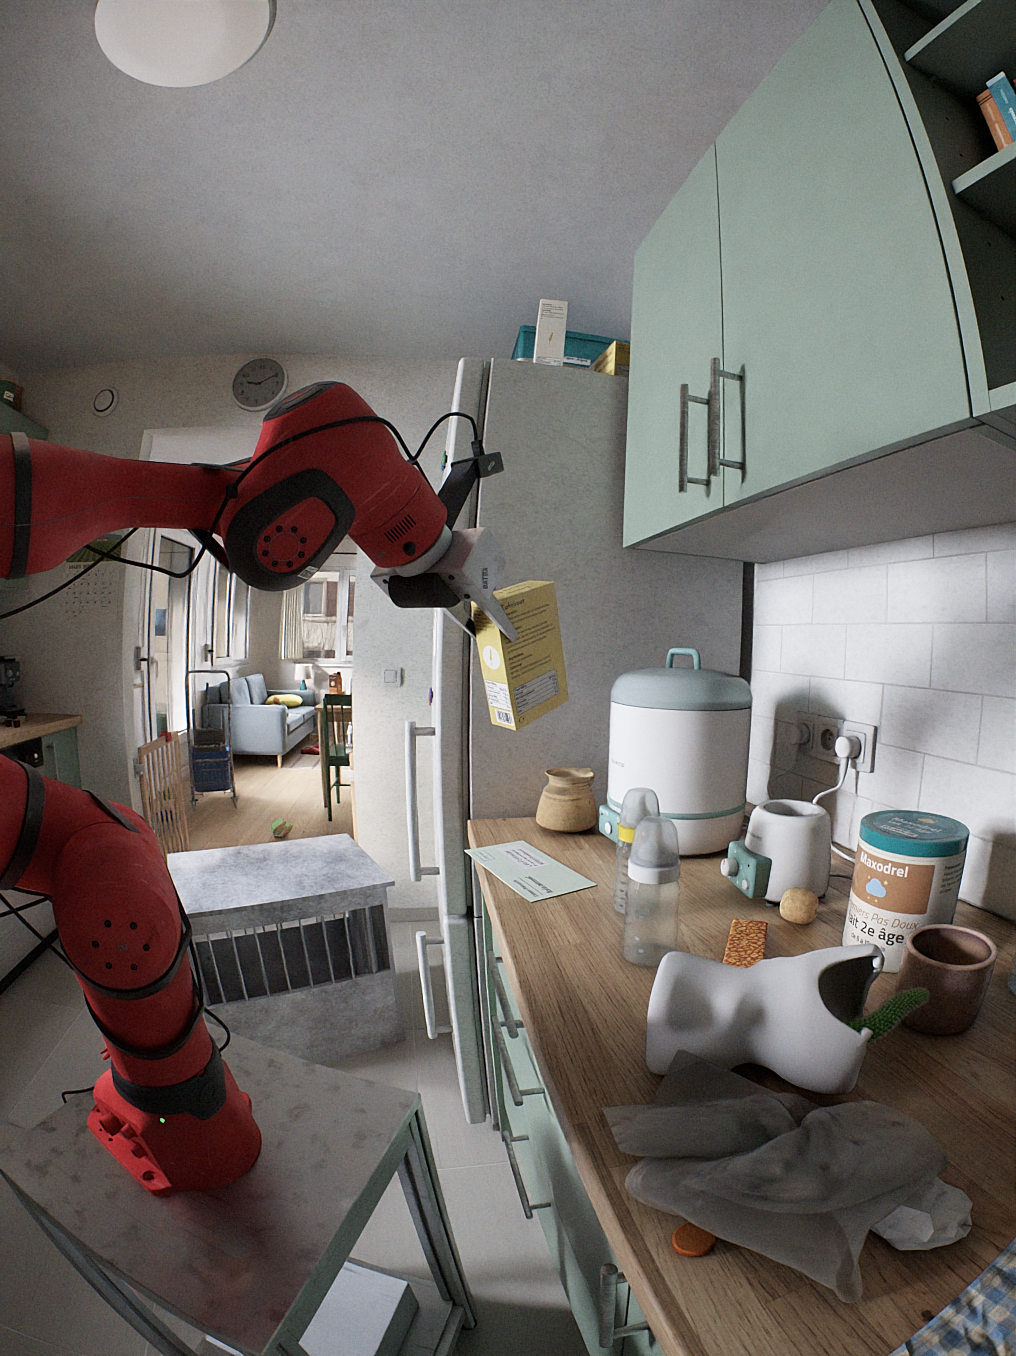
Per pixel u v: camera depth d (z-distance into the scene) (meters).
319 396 0.367
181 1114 0.319
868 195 0.417
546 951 0.592
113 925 0.263
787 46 0.636
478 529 0.521
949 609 0.747
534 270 1.552
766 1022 0.367
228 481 0.428
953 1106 0.314
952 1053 0.379
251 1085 0.479
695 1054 0.370
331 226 1.198
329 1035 1.293
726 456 0.724
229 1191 0.316
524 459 1.072
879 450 0.466
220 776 3.434
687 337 0.828
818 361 0.531
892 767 0.851
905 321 0.409
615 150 1.008
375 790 2.204
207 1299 0.186
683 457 0.756
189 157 0.755
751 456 0.666
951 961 0.473
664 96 0.820
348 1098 0.504
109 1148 0.292
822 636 1.030
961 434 0.396
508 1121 1.099
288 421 0.361
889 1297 0.162
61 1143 0.266
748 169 0.615
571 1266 0.523
